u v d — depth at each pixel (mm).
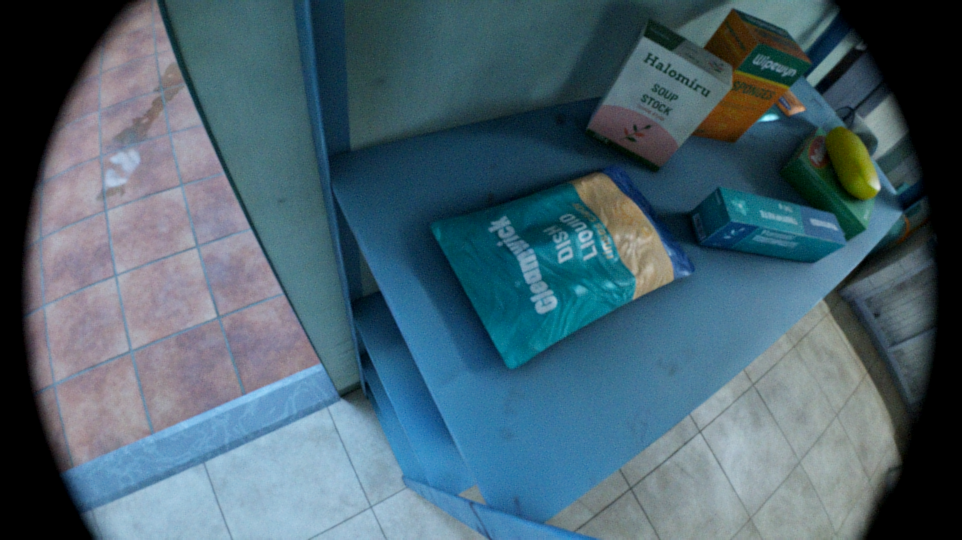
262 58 241
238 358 1248
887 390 1887
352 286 568
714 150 459
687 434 1503
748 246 385
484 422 268
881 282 1844
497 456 261
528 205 303
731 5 425
